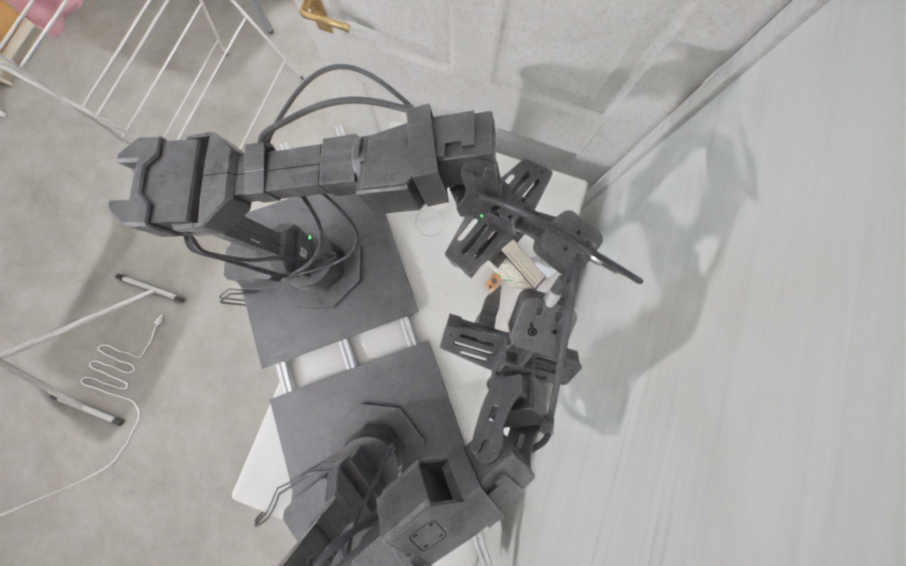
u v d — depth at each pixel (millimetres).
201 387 1535
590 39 594
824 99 346
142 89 1828
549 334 259
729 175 448
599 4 533
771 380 301
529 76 721
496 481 241
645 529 384
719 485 316
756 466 289
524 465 252
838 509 228
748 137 437
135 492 1454
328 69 285
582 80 682
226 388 1535
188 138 322
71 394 1530
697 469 344
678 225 524
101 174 1734
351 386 702
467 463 253
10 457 1480
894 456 210
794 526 248
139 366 1553
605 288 706
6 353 1126
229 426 1504
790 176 355
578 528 511
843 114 320
